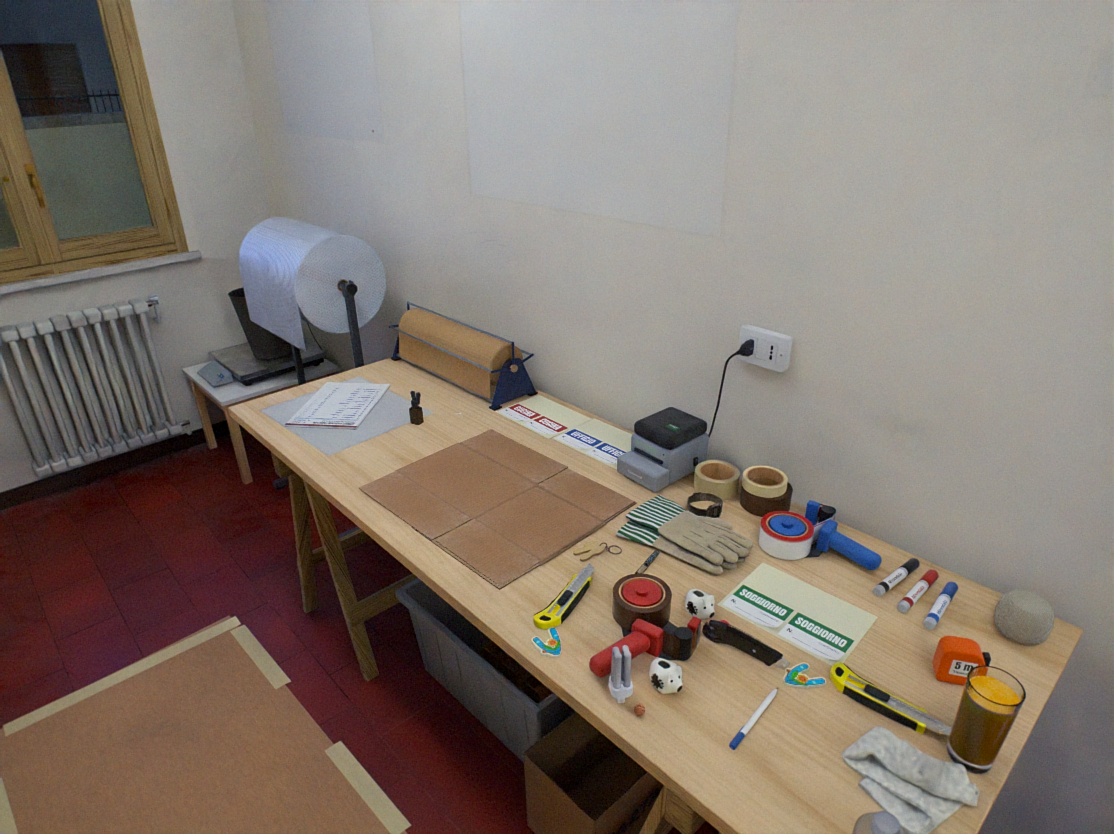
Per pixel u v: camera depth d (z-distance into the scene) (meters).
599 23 1.582
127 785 1.770
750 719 1.038
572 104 1.719
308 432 1.913
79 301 2.901
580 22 1.620
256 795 1.745
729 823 0.901
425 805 1.721
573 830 1.489
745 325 1.553
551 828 1.570
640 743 1.014
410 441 1.858
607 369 1.930
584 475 1.688
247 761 1.834
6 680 2.089
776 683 1.108
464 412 2.009
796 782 0.952
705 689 1.100
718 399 1.562
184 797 1.740
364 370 2.305
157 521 2.846
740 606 1.266
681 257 1.623
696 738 1.019
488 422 1.950
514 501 1.577
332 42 2.440
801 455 1.552
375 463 1.756
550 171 1.849
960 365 1.242
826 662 1.143
